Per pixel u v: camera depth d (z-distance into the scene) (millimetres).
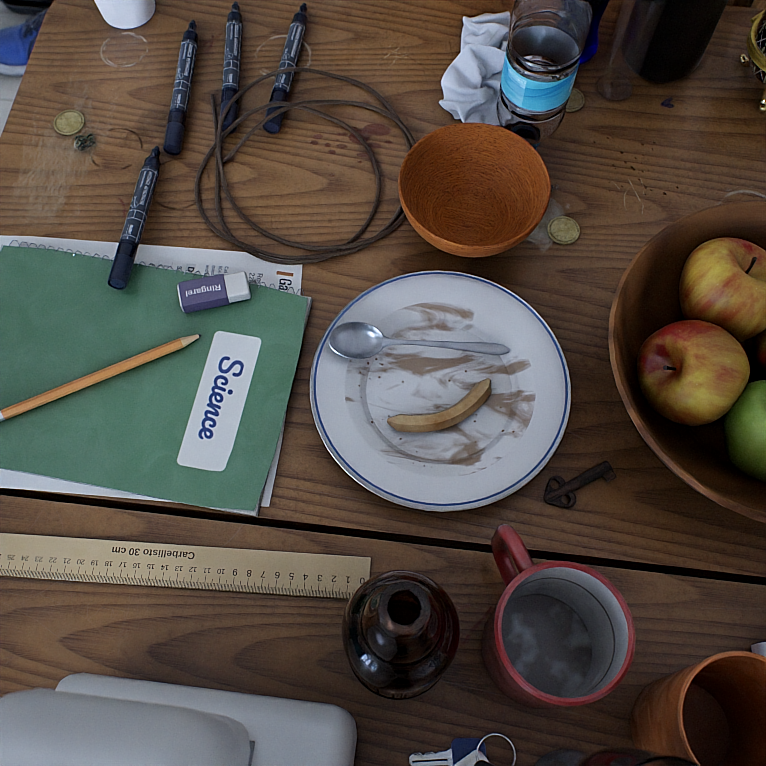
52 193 731
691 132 759
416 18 810
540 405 638
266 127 750
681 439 621
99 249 709
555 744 562
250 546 613
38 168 741
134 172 740
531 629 584
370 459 621
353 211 725
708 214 628
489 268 704
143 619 593
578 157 748
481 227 709
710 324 589
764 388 585
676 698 468
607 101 772
